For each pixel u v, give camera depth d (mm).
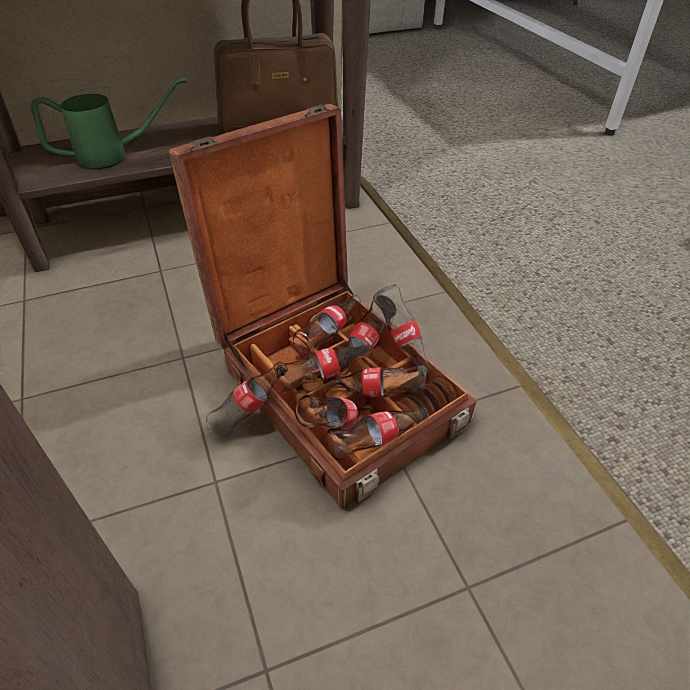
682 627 768
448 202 1552
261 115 1331
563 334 1184
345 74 1282
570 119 1965
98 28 1281
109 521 871
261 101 1307
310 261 1102
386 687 714
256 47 1243
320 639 755
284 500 902
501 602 792
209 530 863
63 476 926
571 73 2294
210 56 1413
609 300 1266
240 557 834
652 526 876
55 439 977
